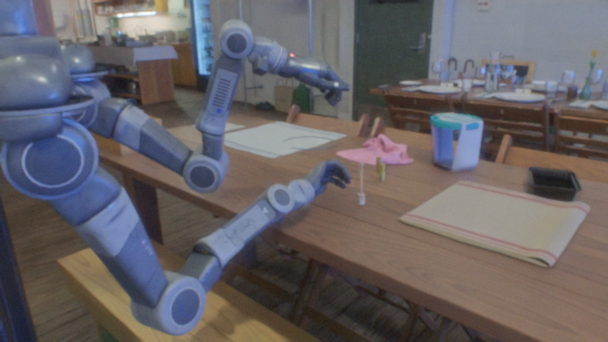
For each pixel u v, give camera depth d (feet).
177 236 8.525
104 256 1.996
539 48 13.127
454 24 14.697
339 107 18.246
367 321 5.983
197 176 3.100
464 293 2.372
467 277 2.522
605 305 2.245
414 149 5.133
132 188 5.531
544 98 8.084
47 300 6.550
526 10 13.115
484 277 2.518
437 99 8.316
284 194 2.931
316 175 3.239
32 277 7.170
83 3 43.165
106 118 2.933
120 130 2.966
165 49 23.587
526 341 2.062
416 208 3.436
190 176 3.105
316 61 2.939
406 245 2.902
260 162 4.735
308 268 5.939
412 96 8.661
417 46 15.225
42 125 1.581
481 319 2.198
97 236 1.882
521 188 3.867
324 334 5.744
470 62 14.644
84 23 43.359
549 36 12.868
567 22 12.471
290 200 2.949
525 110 7.356
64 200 1.764
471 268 2.614
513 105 7.990
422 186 3.956
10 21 2.102
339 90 2.935
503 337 2.139
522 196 3.610
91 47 25.767
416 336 5.676
